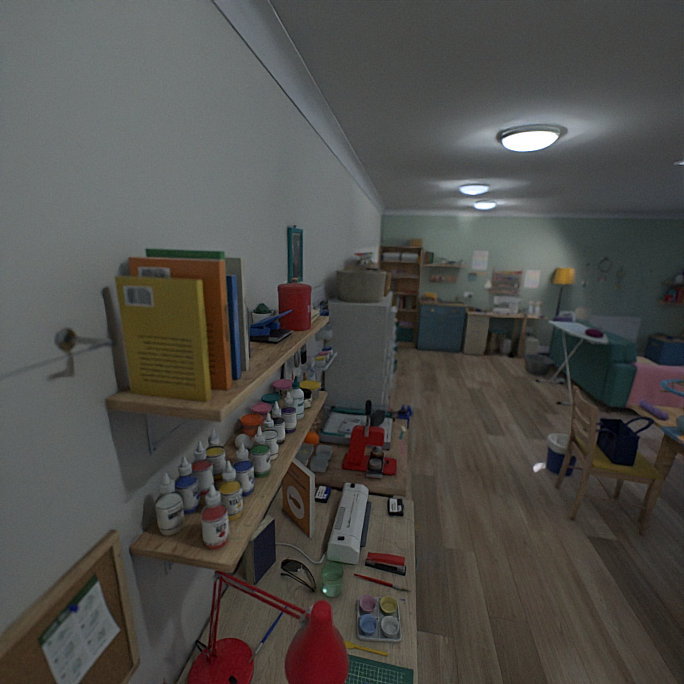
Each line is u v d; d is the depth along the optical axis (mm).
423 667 1604
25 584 515
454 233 6364
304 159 1679
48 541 545
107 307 623
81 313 573
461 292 6605
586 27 1058
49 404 531
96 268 595
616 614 1865
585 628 1792
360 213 3700
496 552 2225
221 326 644
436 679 1561
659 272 5990
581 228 6014
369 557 1242
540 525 2454
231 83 979
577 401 2527
